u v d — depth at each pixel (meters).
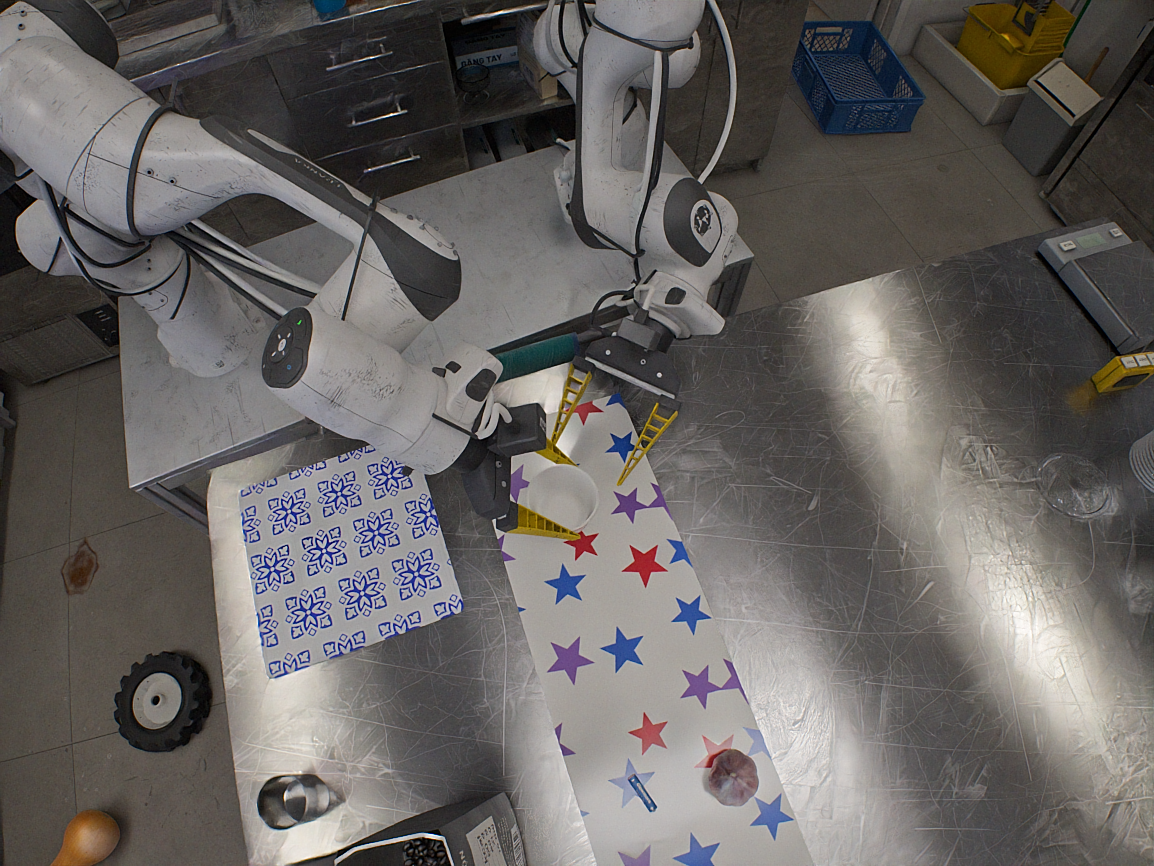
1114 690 0.692
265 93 1.494
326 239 1.186
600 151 0.722
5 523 1.758
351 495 0.834
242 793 0.669
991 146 2.448
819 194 2.305
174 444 0.988
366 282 0.531
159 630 1.610
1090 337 0.935
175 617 1.627
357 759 0.688
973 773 0.661
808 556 0.787
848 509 0.814
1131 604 0.740
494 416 0.548
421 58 1.560
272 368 0.478
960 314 0.957
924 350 0.927
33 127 0.407
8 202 1.377
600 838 0.645
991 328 0.944
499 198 1.223
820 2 2.911
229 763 1.457
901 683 0.712
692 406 0.890
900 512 0.810
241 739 0.697
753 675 0.723
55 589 1.662
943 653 0.725
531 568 0.785
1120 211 1.954
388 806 0.665
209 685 1.545
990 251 1.019
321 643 0.745
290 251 1.175
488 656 0.740
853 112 2.532
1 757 1.443
